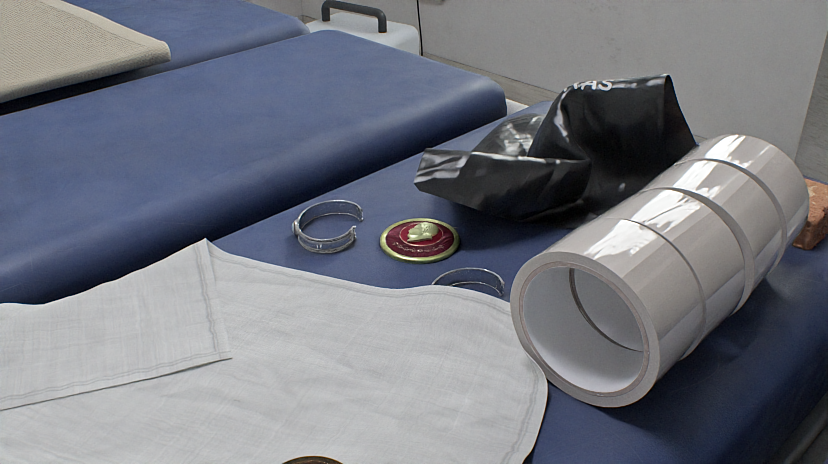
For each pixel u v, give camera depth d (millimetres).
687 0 2087
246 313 528
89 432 435
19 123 815
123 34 1001
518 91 2590
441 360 485
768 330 517
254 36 1097
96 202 668
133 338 504
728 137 547
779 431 533
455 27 2704
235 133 789
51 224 636
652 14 2172
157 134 788
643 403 455
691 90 2171
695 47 2118
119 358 488
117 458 419
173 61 1020
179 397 459
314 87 899
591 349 481
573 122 655
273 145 764
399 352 492
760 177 503
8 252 601
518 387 466
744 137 542
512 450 418
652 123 624
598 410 451
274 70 949
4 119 824
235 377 473
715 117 2150
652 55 2217
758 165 512
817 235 601
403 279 566
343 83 909
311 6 3221
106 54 937
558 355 471
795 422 560
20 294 589
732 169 502
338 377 473
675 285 420
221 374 475
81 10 1099
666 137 657
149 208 664
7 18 1077
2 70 895
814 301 547
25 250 606
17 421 443
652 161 650
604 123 640
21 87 860
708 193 475
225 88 898
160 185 693
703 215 458
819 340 537
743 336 509
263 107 848
